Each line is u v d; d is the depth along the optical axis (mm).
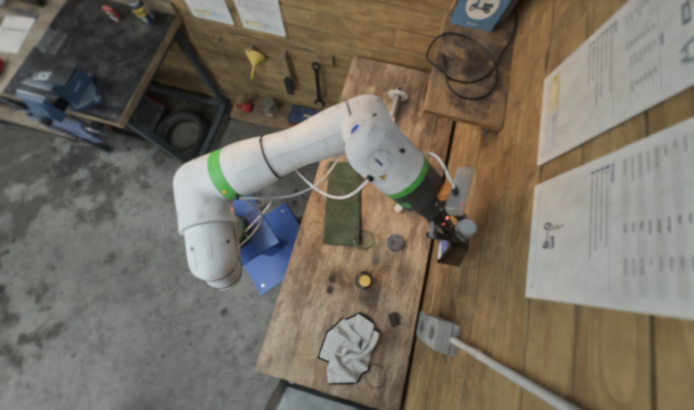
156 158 2078
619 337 311
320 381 915
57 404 1651
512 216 582
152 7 1320
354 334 938
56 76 1108
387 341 947
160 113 2089
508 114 726
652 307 280
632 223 322
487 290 604
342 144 548
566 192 438
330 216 1058
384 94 1211
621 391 294
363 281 867
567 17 576
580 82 473
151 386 1678
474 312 634
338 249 1031
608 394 306
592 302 346
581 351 351
